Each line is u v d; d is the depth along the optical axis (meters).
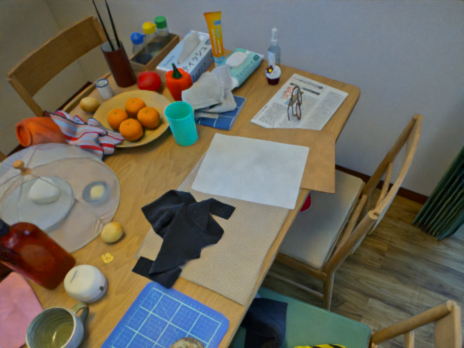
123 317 0.728
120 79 1.049
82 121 0.981
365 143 1.571
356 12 1.123
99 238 0.822
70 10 1.652
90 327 0.721
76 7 1.620
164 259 0.781
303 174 0.903
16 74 1.008
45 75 1.098
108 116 0.950
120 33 1.642
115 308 0.741
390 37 1.143
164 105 1.010
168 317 0.729
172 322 0.724
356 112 1.452
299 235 1.128
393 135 1.468
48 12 1.700
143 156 0.943
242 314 0.738
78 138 0.925
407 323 0.812
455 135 1.340
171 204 0.858
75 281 0.706
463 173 1.349
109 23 1.618
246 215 0.851
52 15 1.724
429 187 1.623
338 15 1.155
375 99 1.362
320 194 1.202
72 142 0.916
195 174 0.909
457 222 1.490
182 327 0.719
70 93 1.998
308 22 1.219
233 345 0.969
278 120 1.000
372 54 1.217
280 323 0.967
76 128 0.928
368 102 1.387
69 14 1.677
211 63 1.133
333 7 1.140
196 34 1.087
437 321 0.727
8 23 1.555
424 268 1.561
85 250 0.807
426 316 0.738
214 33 1.015
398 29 1.112
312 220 1.153
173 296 0.751
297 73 1.110
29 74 1.048
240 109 1.027
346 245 0.911
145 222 0.843
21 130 0.852
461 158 1.260
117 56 0.988
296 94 1.053
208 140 0.970
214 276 0.773
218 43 1.043
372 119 1.447
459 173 1.358
